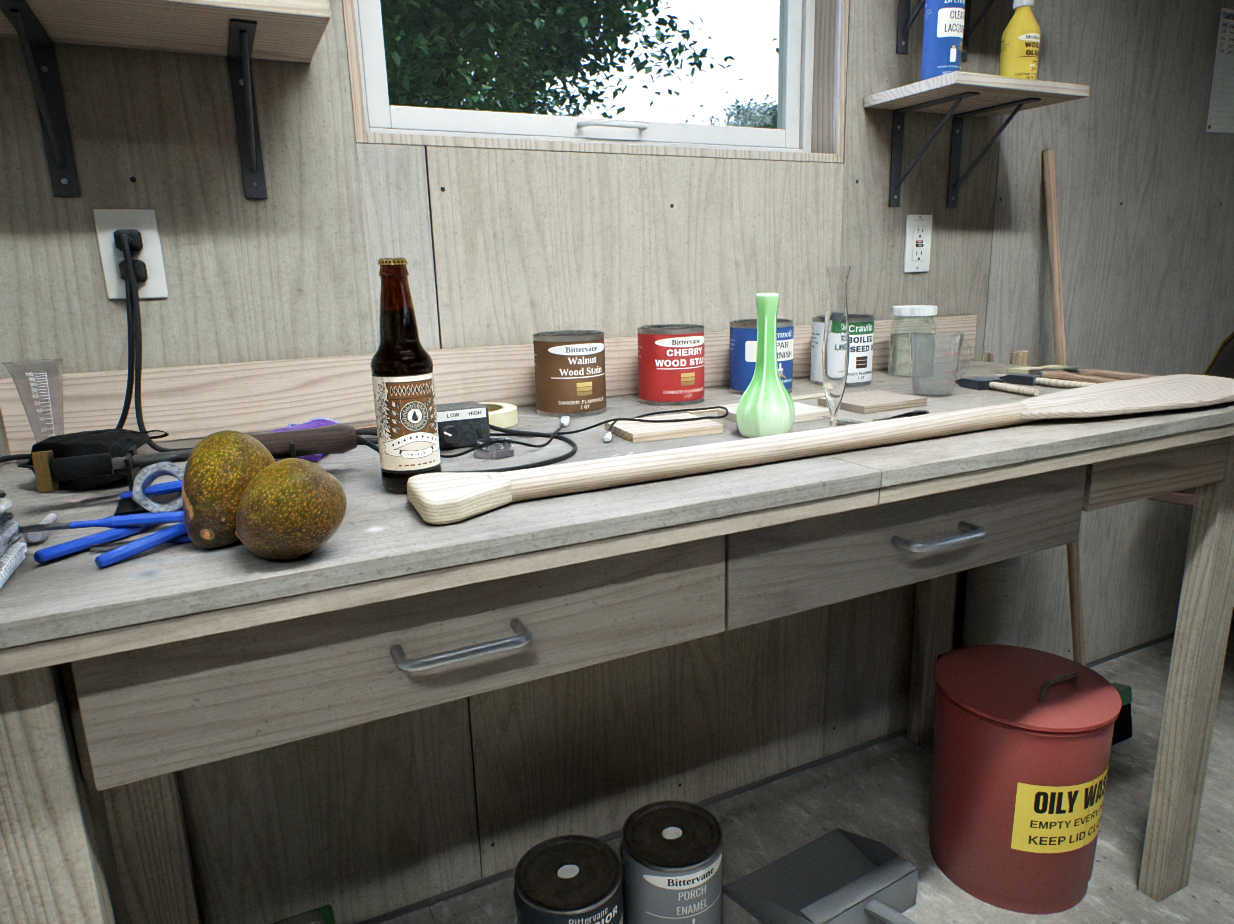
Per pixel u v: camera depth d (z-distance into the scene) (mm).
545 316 1335
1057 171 1800
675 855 1315
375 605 689
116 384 1069
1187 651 1327
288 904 1340
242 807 1274
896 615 1855
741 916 1422
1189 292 2105
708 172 1416
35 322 1033
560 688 1492
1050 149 1747
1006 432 1026
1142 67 1855
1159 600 2335
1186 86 1937
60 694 607
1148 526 2235
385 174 1183
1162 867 1411
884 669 1873
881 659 1862
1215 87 1983
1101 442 1010
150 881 1191
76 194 1022
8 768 591
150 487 728
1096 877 1490
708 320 1476
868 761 1854
